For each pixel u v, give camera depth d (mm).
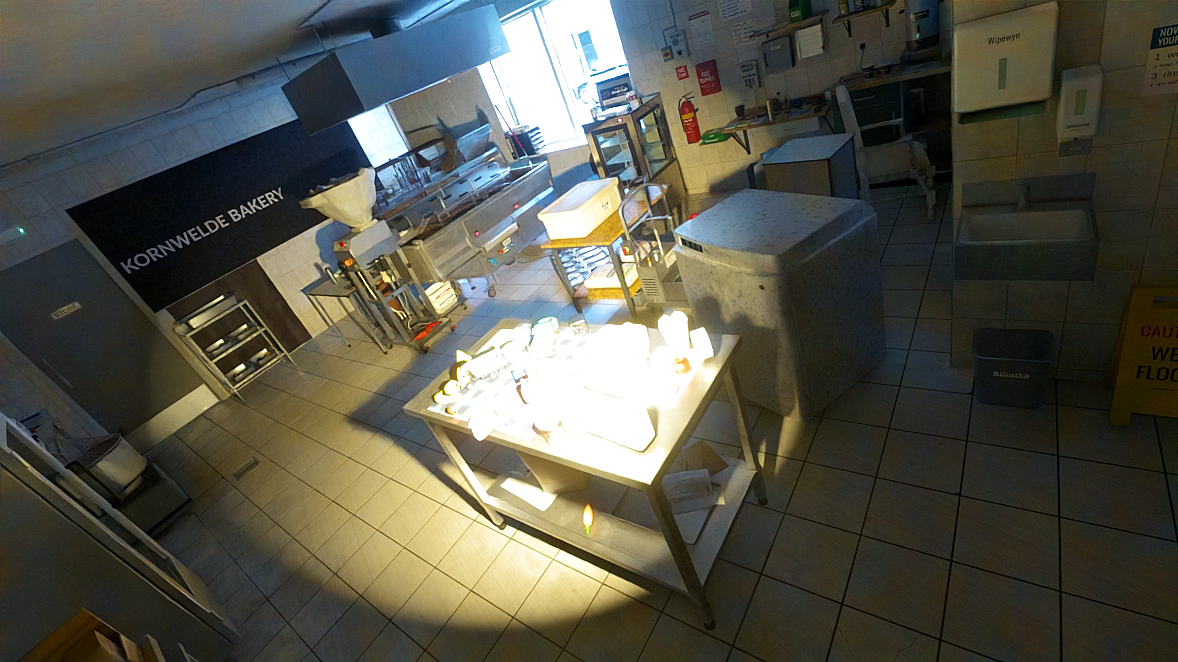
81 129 3989
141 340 5003
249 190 5637
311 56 5148
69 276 4572
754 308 2295
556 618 2130
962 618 1637
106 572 2019
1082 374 2182
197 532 3583
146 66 3066
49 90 2702
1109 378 2080
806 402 2438
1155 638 1422
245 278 5670
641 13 5002
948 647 1586
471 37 4845
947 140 4202
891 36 4016
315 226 6228
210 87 4548
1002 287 2162
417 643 2255
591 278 4128
